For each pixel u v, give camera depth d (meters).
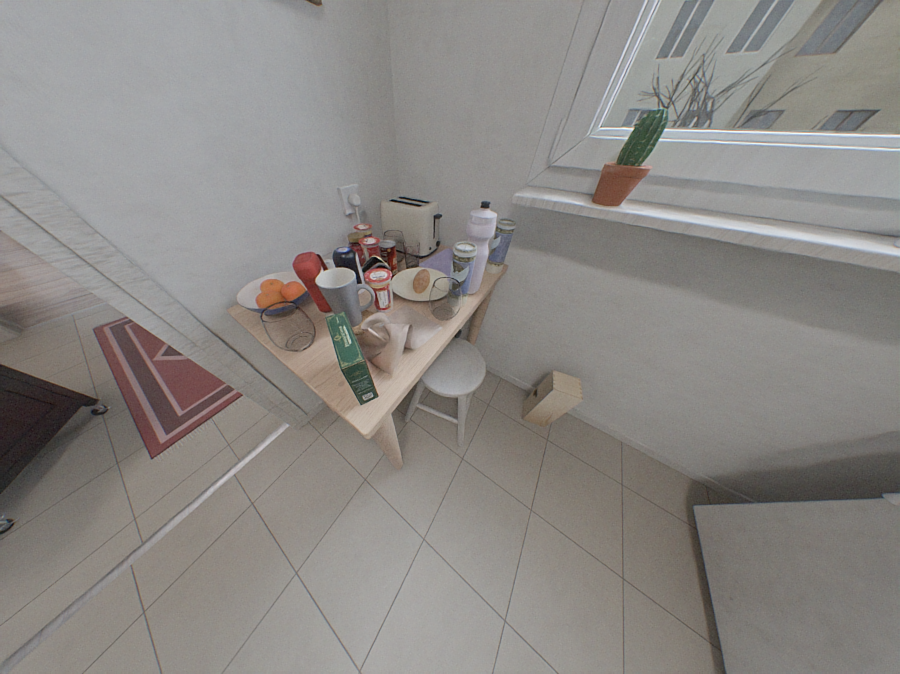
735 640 0.561
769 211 0.427
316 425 1.035
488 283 0.687
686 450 0.855
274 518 0.784
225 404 1.093
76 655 0.565
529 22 0.459
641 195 0.515
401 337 0.418
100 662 0.559
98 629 0.596
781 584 0.538
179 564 0.693
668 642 0.608
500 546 0.746
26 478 0.844
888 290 0.402
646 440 0.940
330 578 0.682
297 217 0.617
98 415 1.036
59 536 0.729
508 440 1.008
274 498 0.826
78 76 0.298
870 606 0.425
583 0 0.409
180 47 0.353
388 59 0.638
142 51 0.328
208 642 0.588
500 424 1.063
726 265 0.503
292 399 0.907
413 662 0.576
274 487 0.852
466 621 0.628
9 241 2.439
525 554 0.733
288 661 0.571
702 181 0.452
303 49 0.477
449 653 0.588
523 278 0.819
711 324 0.581
